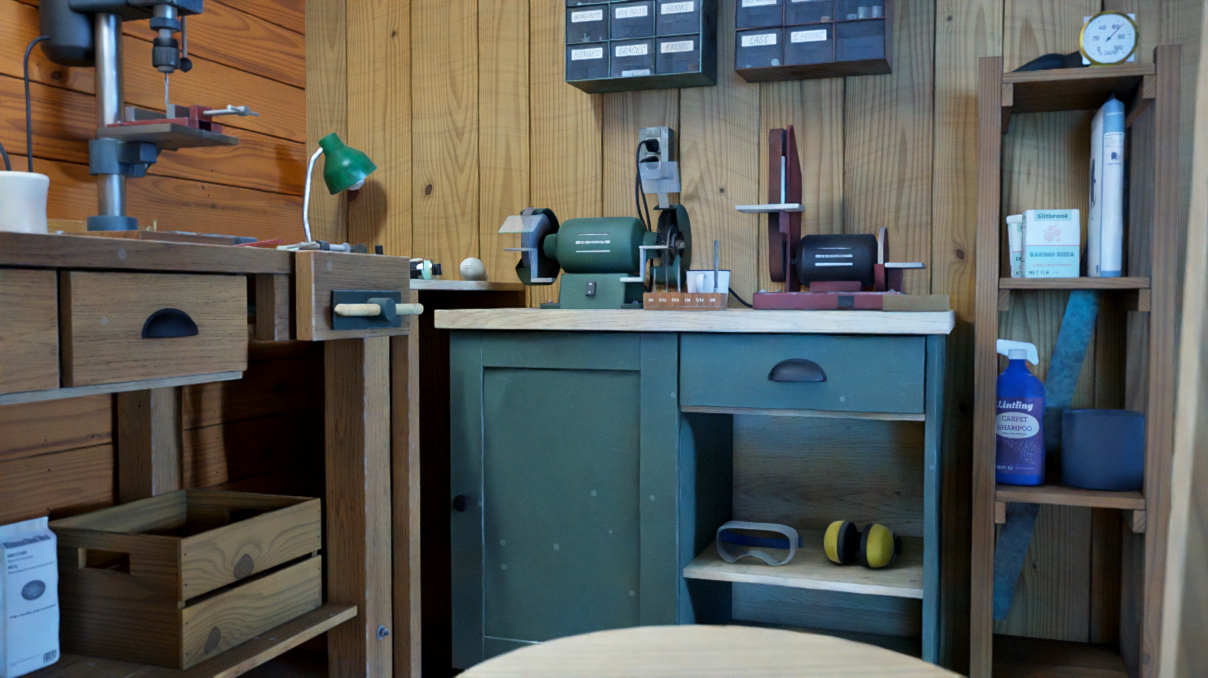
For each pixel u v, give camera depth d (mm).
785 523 2347
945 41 2213
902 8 2239
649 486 1963
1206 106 440
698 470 2087
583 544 2020
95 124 2083
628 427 1980
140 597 1631
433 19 2601
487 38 2556
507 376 2057
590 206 2487
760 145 2352
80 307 1314
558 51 2497
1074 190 2144
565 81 2337
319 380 2753
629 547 1989
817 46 2294
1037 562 2197
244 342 1610
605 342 1980
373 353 1956
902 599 2270
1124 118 2016
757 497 2365
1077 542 2170
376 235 2679
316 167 2729
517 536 2065
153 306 1431
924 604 1827
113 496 2140
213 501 2000
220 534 1684
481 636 2091
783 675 579
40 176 1435
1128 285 1809
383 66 2652
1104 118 1864
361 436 1937
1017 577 2205
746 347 1892
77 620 1675
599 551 2010
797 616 2346
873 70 2218
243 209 2505
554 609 2045
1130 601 2102
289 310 1668
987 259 1881
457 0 2578
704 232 2400
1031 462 1929
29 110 1834
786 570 1975
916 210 2247
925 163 2237
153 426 2096
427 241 2632
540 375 2034
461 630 2105
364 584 1948
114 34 1891
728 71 2367
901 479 2260
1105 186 1855
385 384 1997
